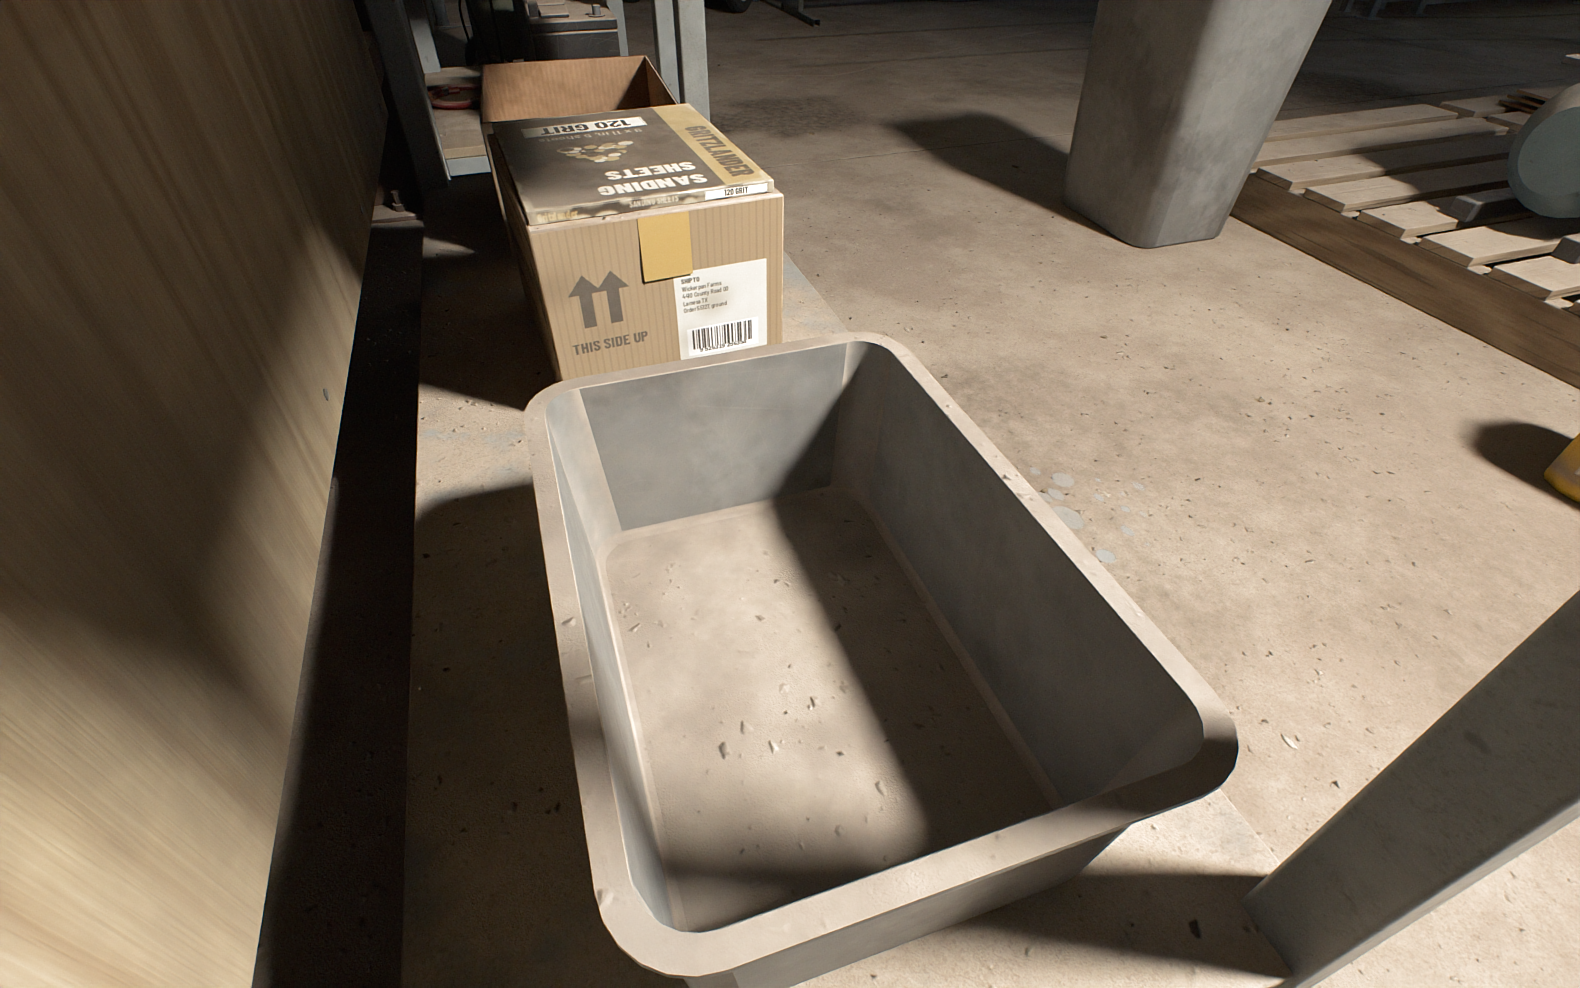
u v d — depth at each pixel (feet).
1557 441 3.575
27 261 0.906
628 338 2.453
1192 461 3.460
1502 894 2.064
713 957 0.916
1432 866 1.053
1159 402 3.812
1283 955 1.351
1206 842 1.512
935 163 6.474
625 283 2.332
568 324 2.340
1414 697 2.528
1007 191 5.985
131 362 1.080
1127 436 3.600
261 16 2.110
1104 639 1.353
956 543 1.795
